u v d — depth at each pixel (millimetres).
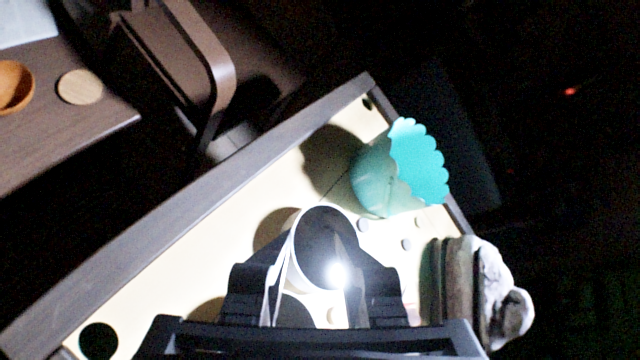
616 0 2234
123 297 260
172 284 297
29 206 549
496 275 522
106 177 807
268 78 826
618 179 1885
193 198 328
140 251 272
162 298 285
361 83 665
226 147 1134
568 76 4358
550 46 4260
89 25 892
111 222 779
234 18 820
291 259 366
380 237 549
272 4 1659
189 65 666
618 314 2436
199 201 331
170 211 305
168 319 108
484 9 2579
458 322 115
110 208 789
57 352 191
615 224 1634
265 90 802
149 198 880
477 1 1728
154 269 290
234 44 785
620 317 2389
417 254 610
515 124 4216
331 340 106
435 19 3416
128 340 248
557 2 2689
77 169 653
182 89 635
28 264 592
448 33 1463
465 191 1083
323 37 1890
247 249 370
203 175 346
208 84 685
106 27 596
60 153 434
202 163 1045
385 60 2407
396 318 117
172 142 994
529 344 2620
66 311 209
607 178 1997
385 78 1854
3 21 387
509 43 3126
